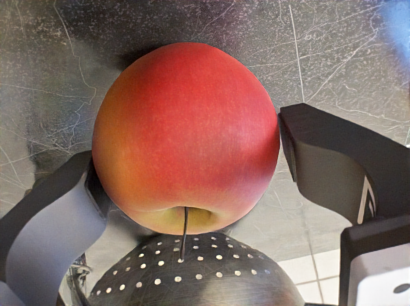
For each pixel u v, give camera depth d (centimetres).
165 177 9.2
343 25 12.2
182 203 9.8
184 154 9.1
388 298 5.1
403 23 12.3
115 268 29.0
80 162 11.9
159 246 29.5
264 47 12.8
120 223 28.5
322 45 13.1
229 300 24.0
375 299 5.1
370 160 8.2
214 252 27.8
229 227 33.3
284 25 12.0
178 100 9.2
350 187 9.0
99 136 10.5
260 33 12.2
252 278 26.1
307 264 53.7
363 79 15.2
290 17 11.7
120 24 11.1
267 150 10.1
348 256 5.2
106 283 27.6
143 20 11.1
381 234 5.2
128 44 11.9
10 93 13.1
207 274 25.4
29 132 15.6
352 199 9.2
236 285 25.1
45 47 11.4
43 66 12.2
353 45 13.2
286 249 46.9
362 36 12.8
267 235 38.2
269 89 15.2
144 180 9.4
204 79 9.6
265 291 25.7
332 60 13.9
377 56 13.9
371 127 19.4
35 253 9.7
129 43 11.9
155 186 9.4
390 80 15.5
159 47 12.2
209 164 9.2
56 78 12.8
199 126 9.1
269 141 10.2
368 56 13.9
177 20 11.3
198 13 11.1
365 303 5.1
